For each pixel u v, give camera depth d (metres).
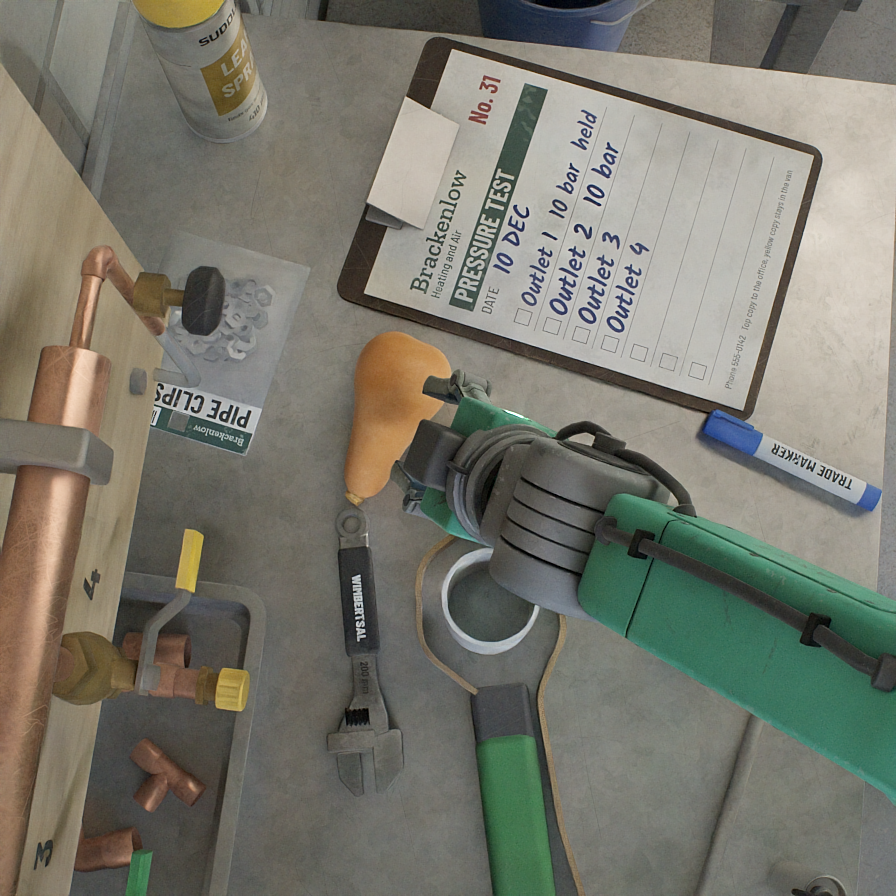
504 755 0.815
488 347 0.901
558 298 0.903
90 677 0.512
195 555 0.545
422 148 0.920
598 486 0.558
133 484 0.705
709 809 0.830
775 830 0.827
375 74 0.949
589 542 0.561
